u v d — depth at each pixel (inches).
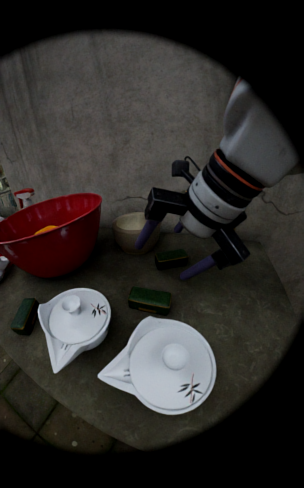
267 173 3.00
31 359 7.28
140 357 4.99
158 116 10.93
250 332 5.90
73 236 9.93
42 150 18.86
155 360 4.68
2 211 165.10
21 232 15.86
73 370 6.63
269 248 11.58
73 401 5.22
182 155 11.99
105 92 11.38
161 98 9.84
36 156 19.95
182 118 10.12
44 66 11.30
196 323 7.57
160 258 11.74
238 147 3.14
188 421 3.63
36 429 18.81
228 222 5.38
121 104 11.58
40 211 17.51
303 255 9.39
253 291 7.92
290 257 10.44
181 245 14.38
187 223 6.58
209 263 7.04
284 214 9.29
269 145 2.49
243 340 5.73
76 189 20.11
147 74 8.95
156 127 11.60
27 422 19.97
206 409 3.80
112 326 8.70
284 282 11.89
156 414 4.24
